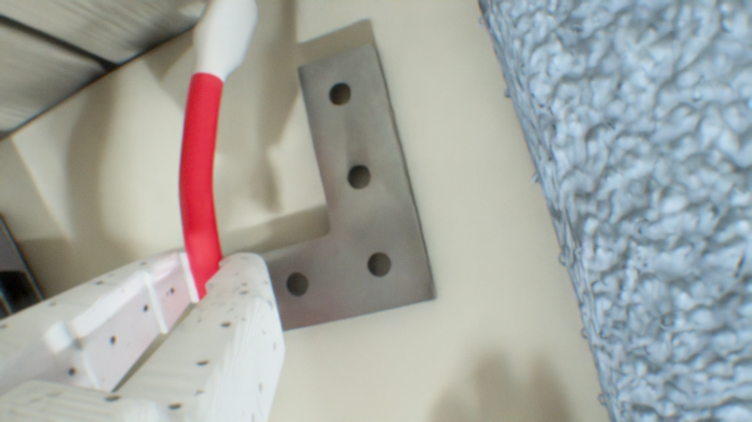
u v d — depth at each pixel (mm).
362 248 125
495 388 119
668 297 77
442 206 125
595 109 85
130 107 152
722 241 70
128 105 152
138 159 149
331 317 126
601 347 93
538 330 118
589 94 85
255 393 78
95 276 151
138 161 149
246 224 138
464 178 124
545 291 118
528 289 119
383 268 128
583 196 89
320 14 137
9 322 84
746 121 67
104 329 91
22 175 163
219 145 142
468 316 122
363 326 128
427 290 120
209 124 108
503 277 120
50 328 82
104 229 151
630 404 86
